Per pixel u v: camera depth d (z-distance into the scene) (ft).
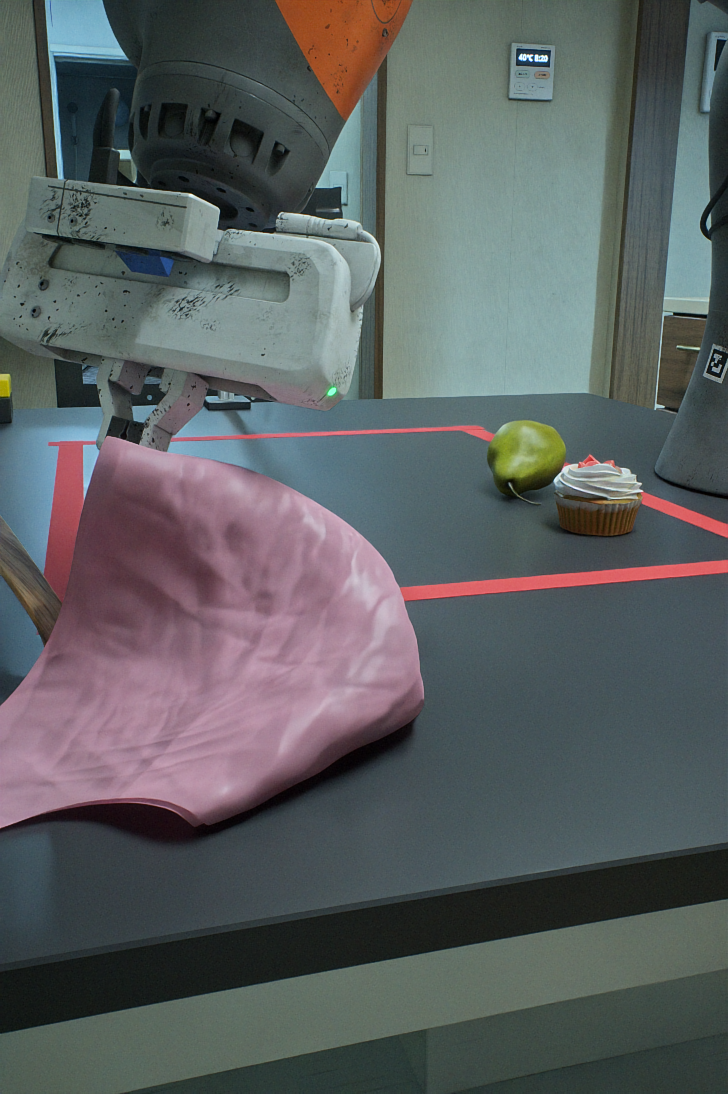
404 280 9.200
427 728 1.505
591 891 1.175
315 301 1.574
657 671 1.723
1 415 4.229
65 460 3.477
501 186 9.213
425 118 8.892
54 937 1.040
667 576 2.242
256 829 1.235
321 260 1.587
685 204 9.711
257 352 1.592
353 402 4.974
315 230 1.656
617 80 9.244
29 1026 1.021
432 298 9.308
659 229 9.426
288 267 1.605
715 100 3.073
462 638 1.866
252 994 1.123
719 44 9.322
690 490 3.098
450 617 1.975
